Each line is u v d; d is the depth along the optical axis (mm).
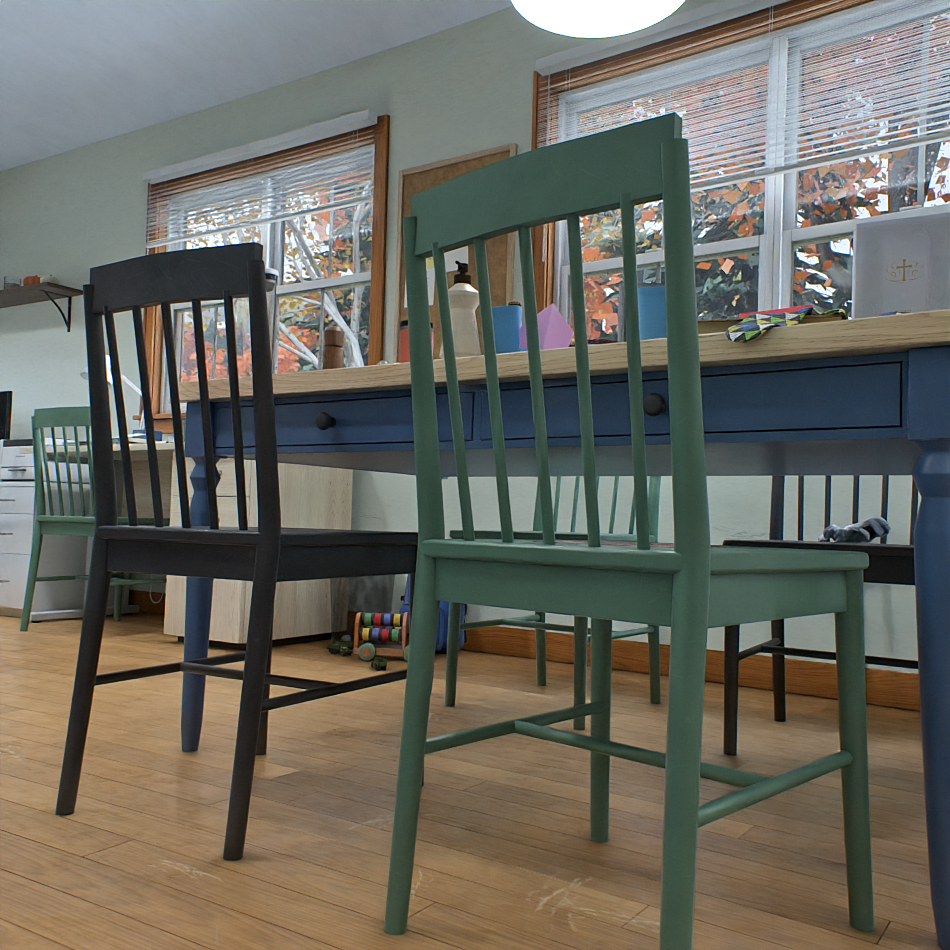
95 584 1566
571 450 1545
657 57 3212
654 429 1389
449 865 1326
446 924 1139
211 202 4407
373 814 1540
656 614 944
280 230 4349
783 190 3030
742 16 3039
